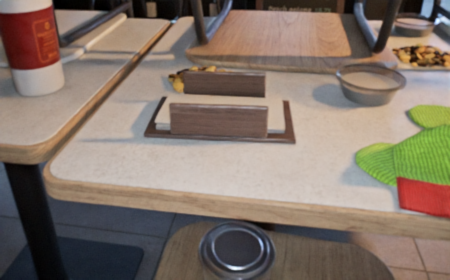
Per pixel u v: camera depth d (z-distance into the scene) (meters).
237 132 0.466
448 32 0.833
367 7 2.591
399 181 0.388
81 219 1.384
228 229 0.643
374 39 0.718
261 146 0.463
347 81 0.577
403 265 1.180
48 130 0.507
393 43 0.796
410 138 0.426
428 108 0.532
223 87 0.554
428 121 0.500
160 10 3.138
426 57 0.690
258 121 0.456
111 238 1.301
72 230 1.337
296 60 0.686
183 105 0.459
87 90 0.617
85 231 1.331
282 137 0.467
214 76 0.548
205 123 0.465
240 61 0.687
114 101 0.580
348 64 0.664
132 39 0.856
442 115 0.514
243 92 0.553
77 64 0.723
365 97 0.541
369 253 0.671
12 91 0.620
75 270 1.169
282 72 0.668
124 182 0.407
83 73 0.682
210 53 0.728
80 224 1.362
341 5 2.367
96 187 0.404
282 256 0.669
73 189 0.411
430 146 0.407
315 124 0.507
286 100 0.556
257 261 0.585
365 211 0.363
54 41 0.591
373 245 1.252
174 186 0.399
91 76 0.669
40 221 0.948
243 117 0.456
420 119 0.505
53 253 1.006
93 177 0.415
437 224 0.352
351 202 0.373
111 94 0.605
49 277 1.023
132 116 0.537
